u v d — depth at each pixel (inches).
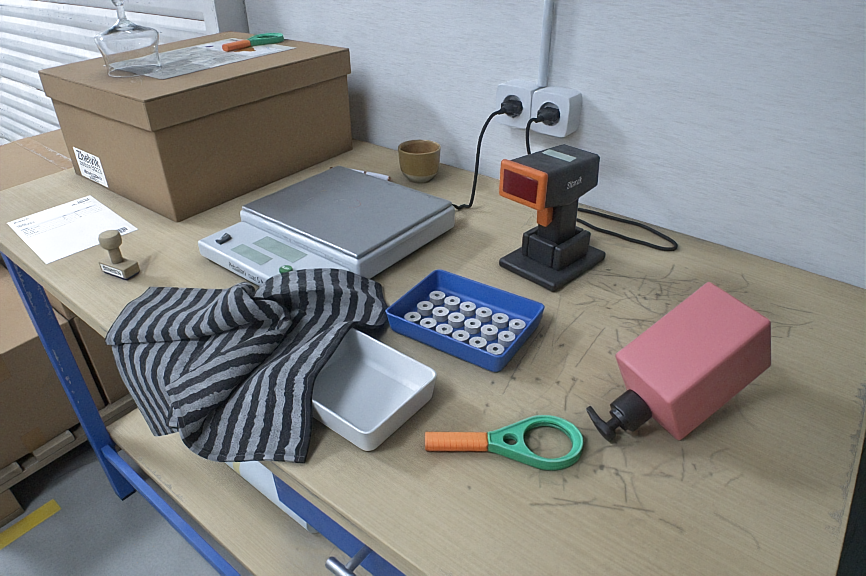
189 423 22.33
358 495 20.27
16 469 55.04
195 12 56.01
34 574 51.60
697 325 21.68
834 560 17.83
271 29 52.95
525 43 38.23
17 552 53.41
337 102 45.77
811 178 31.13
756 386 24.69
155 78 37.45
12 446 54.95
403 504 19.96
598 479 20.77
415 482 20.73
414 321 27.93
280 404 22.60
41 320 46.09
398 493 20.34
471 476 20.94
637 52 34.03
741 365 21.21
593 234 36.25
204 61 41.30
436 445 21.56
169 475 51.03
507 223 37.51
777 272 32.46
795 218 32.57
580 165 28.74
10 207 40.30
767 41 29.57
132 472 52.20
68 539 54.80
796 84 29.61
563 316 29.06
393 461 21.53
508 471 21.12
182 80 36.80
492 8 38.55
